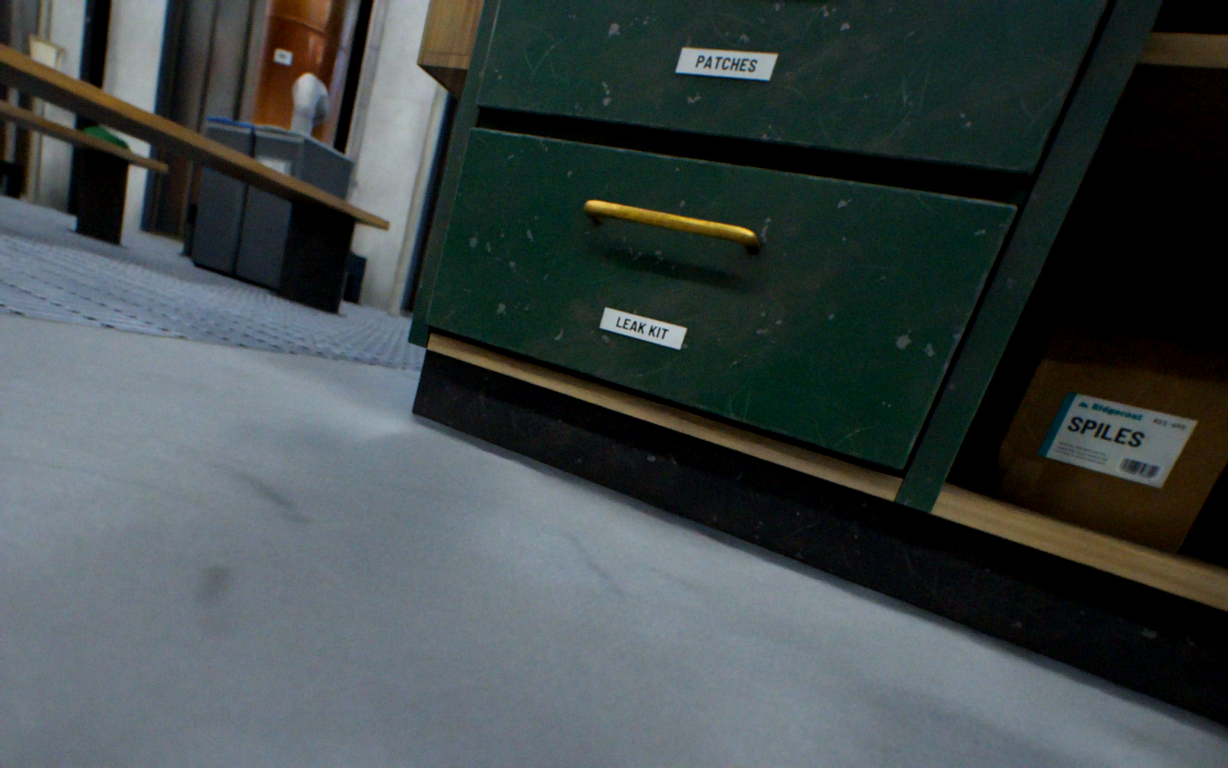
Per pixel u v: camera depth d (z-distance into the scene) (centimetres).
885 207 51.7
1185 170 58.8
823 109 53.0
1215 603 46.4
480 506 49.6
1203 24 86.6
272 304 218.4
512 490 57.6
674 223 55.4
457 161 71.5
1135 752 38.4
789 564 60.5
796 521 62.5
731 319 58.0
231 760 17.8
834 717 31.3
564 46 62.7
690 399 60.4
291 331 144.1
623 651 31.7
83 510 29.8
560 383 68.6
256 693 20.8
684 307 59.8
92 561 25.7
